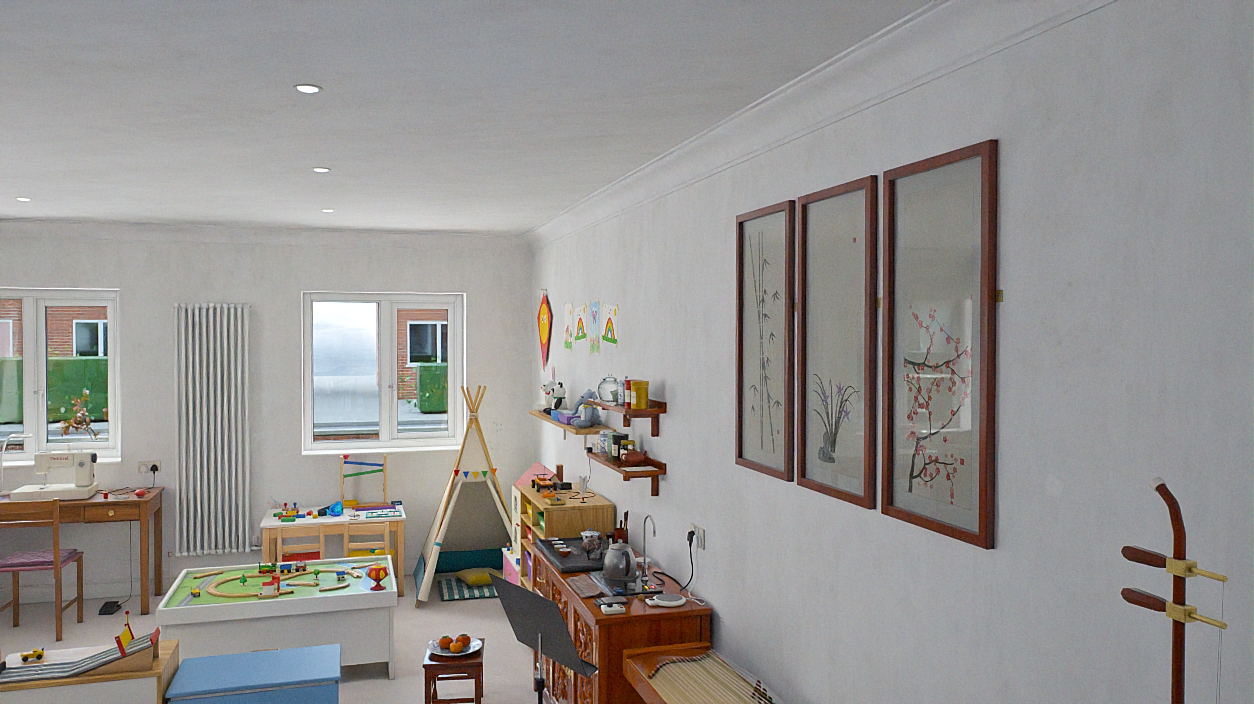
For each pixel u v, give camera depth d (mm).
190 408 6372
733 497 3430
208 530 6466
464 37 2309
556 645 3101
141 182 4547
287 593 4805
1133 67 1678
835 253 2694
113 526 6331
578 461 5736
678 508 4002
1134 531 1680
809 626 2868
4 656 5164
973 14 2021
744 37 2308
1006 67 2001
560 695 4123
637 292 4553
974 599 2111
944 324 2204
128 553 6361
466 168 4154
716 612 3593
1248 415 1467
